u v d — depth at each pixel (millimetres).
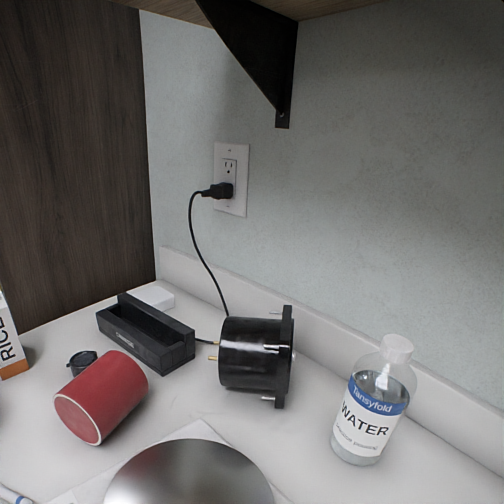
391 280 419
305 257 507
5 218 532
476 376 380
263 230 541
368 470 401
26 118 465
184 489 342
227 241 613
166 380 523
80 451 418
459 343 382
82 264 692
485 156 272
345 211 422
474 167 283
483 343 357
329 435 444
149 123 605
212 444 387
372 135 342
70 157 552
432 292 383
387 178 357
